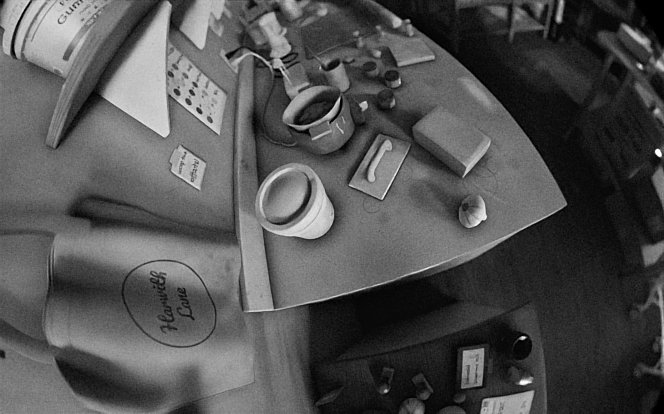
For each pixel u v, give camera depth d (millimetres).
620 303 416
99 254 163
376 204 437
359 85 560
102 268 168
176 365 200
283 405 365
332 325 758
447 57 468
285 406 368
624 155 356
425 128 386
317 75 651
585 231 702
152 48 188
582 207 739
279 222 372
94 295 140
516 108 1092
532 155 316
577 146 806
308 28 807
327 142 475
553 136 919
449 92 438
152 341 176
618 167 426
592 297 577
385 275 389
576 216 756
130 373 145
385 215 423
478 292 960
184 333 219
